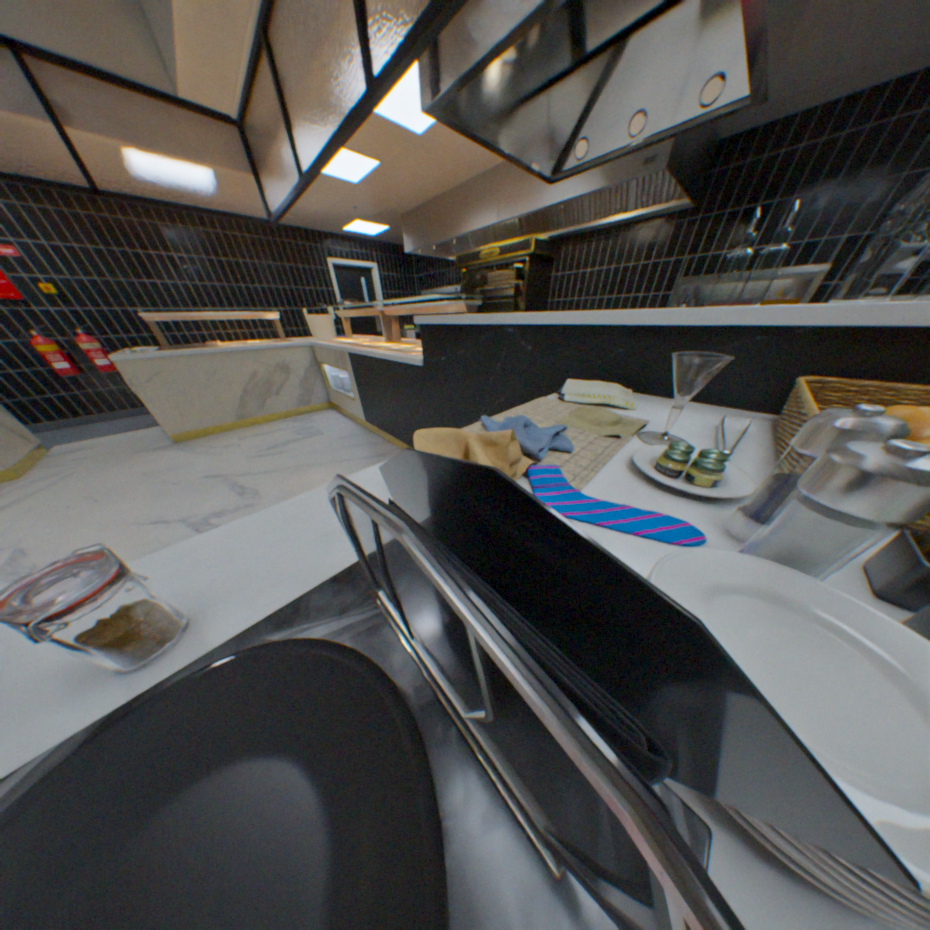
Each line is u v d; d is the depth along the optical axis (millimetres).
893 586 229
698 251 2492
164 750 143
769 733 74
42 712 181
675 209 2455
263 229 3719
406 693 174
